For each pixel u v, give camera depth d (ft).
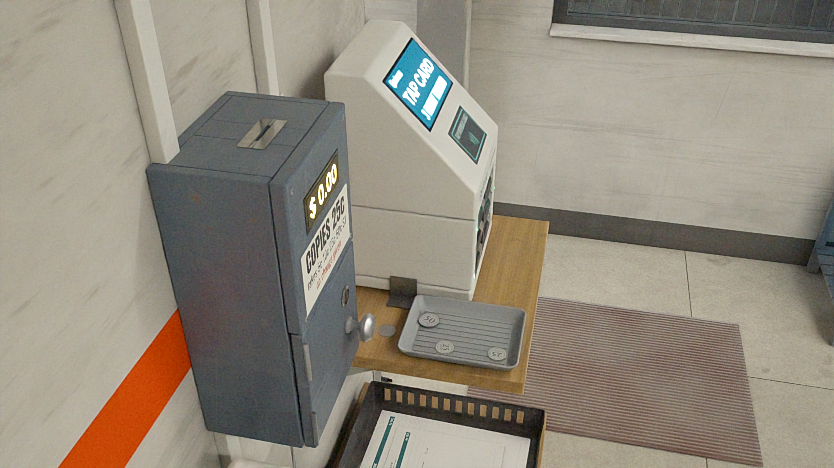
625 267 8.577
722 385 7.061
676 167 8.282
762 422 6.722
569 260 8.685
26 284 1.749
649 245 8.907
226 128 2.374
